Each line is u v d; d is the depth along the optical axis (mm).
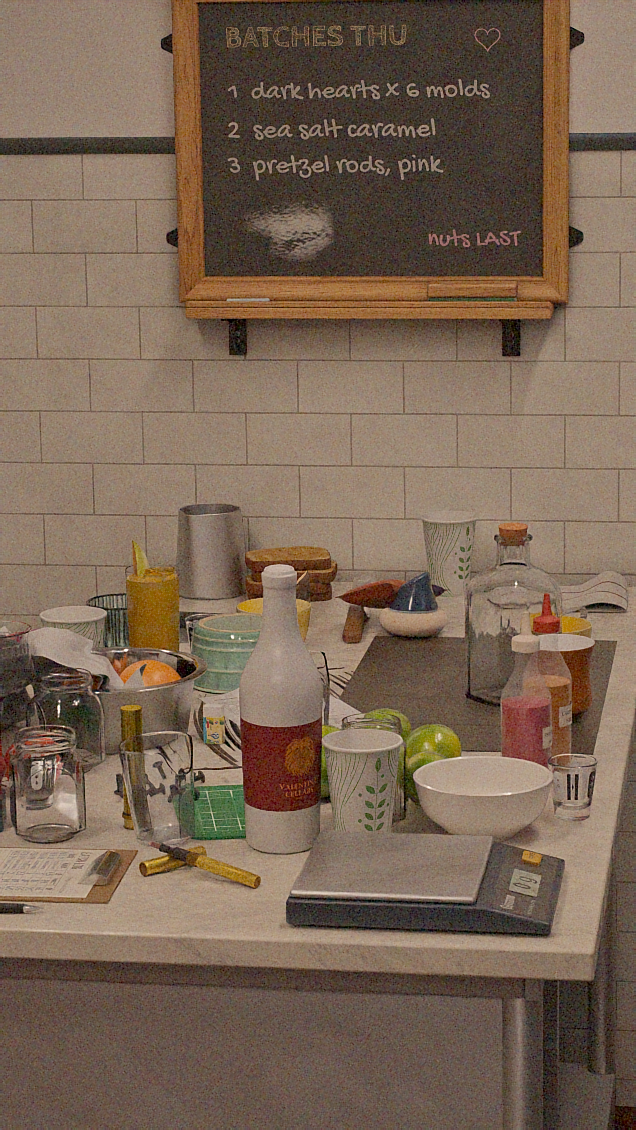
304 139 3830
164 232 3896
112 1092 2580
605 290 3814
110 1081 2578
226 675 3314
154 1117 2579
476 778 2810
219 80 3832
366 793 2678
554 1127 3040
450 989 2493
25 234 3928
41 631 3074
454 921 2461
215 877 2636
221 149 3852
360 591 3596
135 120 3869
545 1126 3042
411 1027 2520
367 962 2456
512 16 3751
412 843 2613
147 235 3900
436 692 3304
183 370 3933
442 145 3802
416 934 2469
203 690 3328
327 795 2870
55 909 2553
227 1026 2548
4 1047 2588
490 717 3188
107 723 3053
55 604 4036
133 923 2511
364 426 3908
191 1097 2568
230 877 2612
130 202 3894
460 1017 2510
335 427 3915
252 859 2689
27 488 4006
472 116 3787
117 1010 2562
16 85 3886
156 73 3851
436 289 3785
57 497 4001
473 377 3869
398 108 3801
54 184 3906
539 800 2712
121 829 2792
